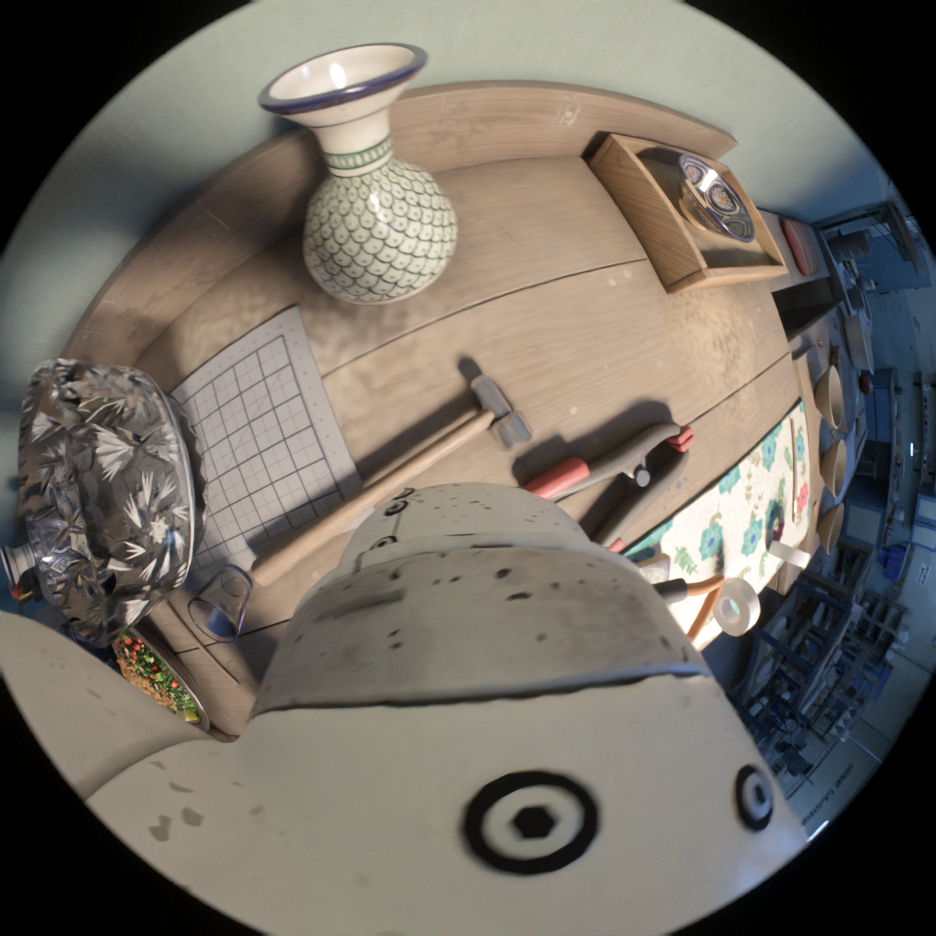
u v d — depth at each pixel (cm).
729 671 157.2
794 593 121.9
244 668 23.3
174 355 18.8
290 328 19.9
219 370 19.5
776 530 28.9
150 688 16.1
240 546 21.5
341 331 20.8
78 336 8.1
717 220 14.7
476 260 21.2
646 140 14.8
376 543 6.5
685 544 26.2
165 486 13.0
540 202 20.8
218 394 19.7
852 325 35.3
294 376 20.5
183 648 22.2
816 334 37.4
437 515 7.1
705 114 9.5
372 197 9.9
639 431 23.6
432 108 11.0
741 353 25.0
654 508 25.5
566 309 22.4
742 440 26.2
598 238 21.8
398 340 21.4
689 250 17.3
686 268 18.8
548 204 20.9
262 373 20.1
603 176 19.8
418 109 10.8
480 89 9.8
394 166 9.2
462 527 6.5
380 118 5.6
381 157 8.0
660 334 23.5
